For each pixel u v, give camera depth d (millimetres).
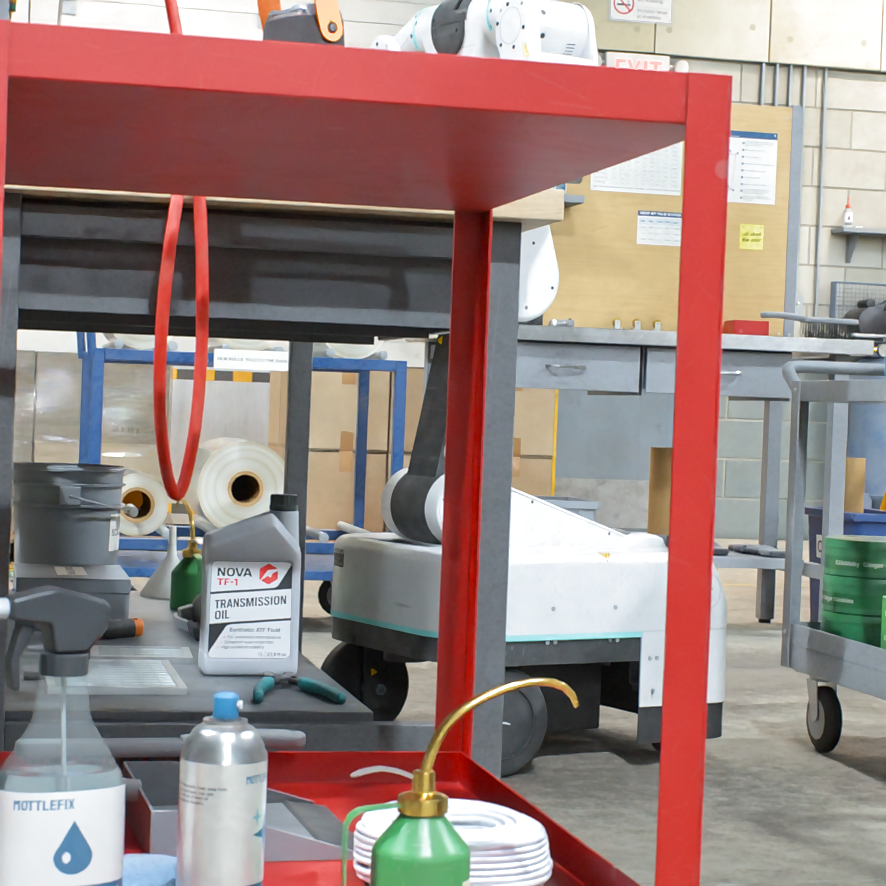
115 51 1425
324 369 5901
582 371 5527
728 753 3751
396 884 1565
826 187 10541
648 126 1534
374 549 3574
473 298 2260
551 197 2568
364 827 1765
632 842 2938
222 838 1503
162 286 2376
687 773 1529
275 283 2606
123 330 3425
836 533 5711
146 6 9689
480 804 1851
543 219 2568
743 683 4752
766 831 3053
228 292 2593
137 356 5258
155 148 1783
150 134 1689
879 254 10609
